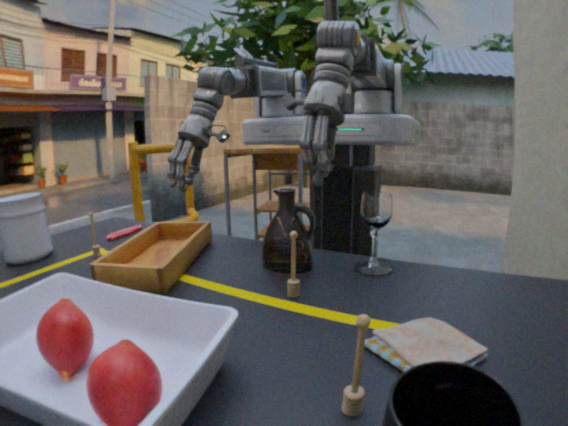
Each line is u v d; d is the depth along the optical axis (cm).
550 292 44.8
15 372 27.1
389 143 83.6
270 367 33.7
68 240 79.4
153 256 65.6
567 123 110.3
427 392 21.2
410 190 658.9
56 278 40.4
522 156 184.6
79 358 27.9
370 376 31.5
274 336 39.8
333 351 36.4
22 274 54.8
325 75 46.9
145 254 66.8
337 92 46.7
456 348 32.7
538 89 144.4
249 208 491.0
